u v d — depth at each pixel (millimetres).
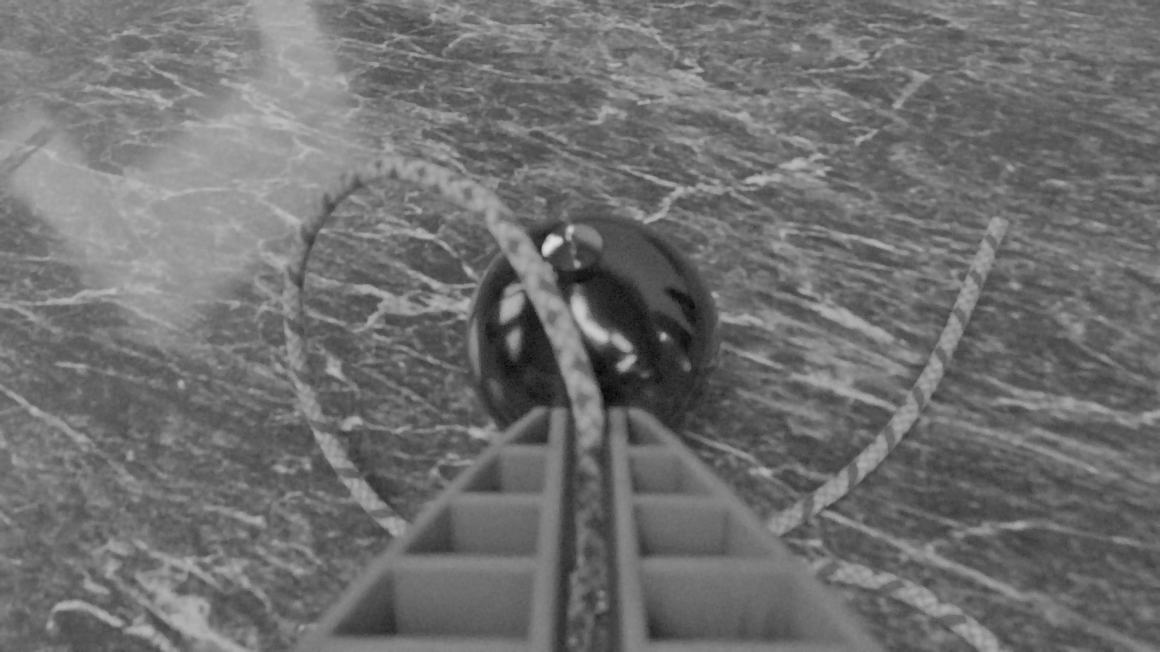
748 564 87
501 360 158
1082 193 211
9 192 271
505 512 100
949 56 244
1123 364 184
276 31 298
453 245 231
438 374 209
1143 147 216
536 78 264
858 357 195
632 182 234
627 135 245
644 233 164
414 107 265
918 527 171
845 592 166
